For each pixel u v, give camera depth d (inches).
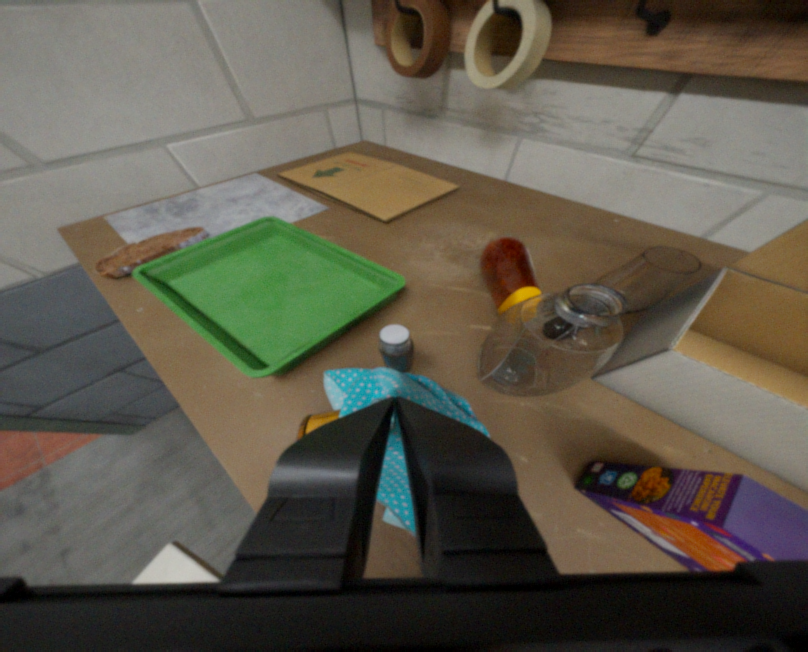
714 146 14.73
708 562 6.39
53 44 15.23
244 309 14.40
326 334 11.40
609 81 15.46
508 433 10.30
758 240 16.39
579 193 20.78
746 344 11.93
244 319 13.96
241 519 35.20
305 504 2.19
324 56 23.44
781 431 7.78
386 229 19.22
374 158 25.82
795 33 10.75
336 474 2.32
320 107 26.17
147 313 14.54
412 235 18.69
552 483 9.24
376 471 3.67
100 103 17.71
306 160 27.36
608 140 17.41
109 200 21.35
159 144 20.91
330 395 11.31
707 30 11.92
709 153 15.04
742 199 15.53
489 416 10.72
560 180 20.96
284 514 2.10
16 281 21.33
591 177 19.49
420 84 22.37
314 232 19.14
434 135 25.01
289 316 14.03
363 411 4.04
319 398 11.32
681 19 12.12
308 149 28.27
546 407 10.90
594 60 14.71
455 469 2.36
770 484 9.10
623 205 19.51
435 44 17.32
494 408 10.92
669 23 12.39
